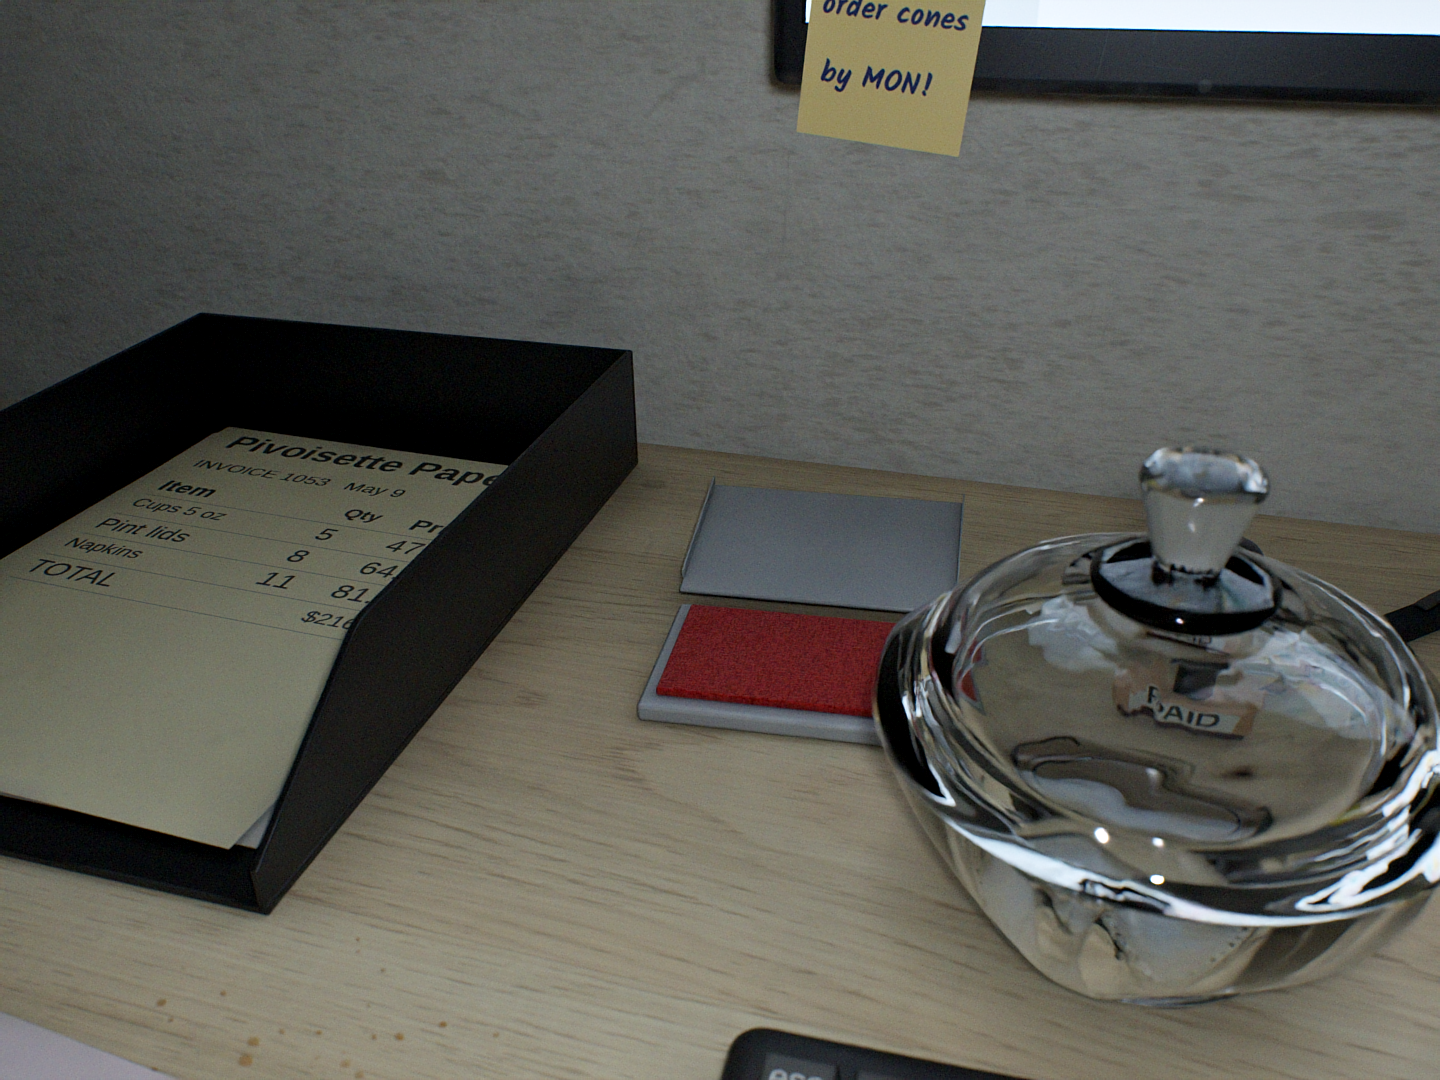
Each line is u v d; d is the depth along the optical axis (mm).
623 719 456
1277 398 580
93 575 540
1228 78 426
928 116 459
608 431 600
